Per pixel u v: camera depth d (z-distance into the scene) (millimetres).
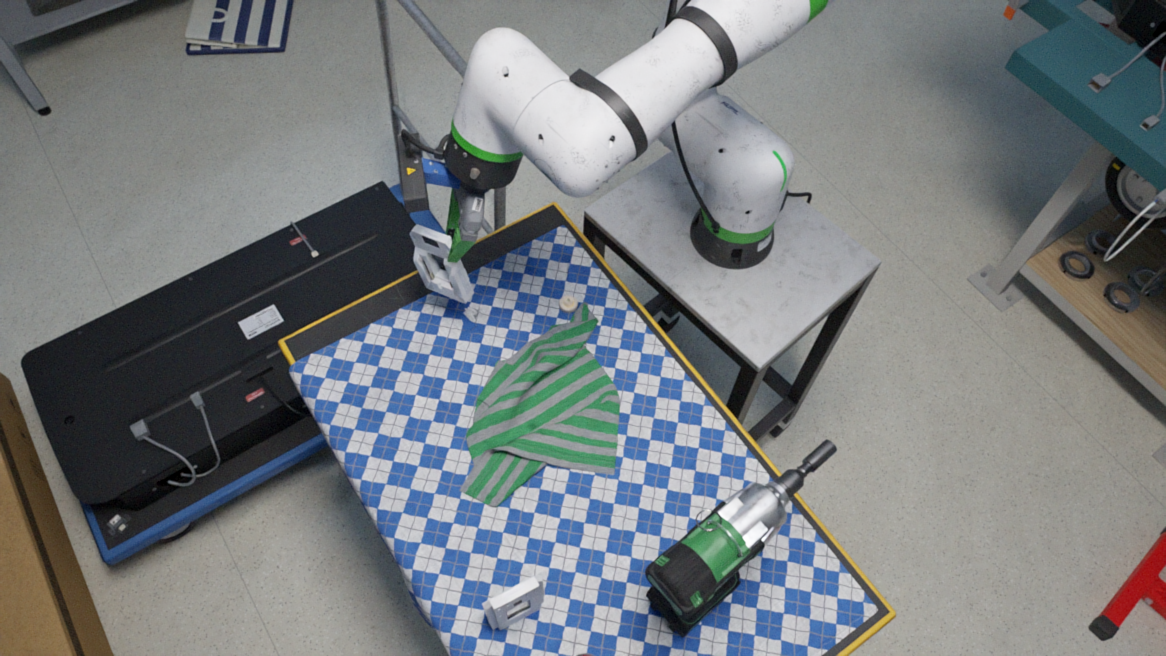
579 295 1456
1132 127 1691
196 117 2709
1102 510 2133
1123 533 2103
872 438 2214
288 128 2698
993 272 2497
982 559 2057
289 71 2831
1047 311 2442
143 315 1984
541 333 1414
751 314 1488
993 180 2695
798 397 2003
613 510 1262
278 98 2765
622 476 1289
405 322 1416
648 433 1327
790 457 2178
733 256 1532
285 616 1930
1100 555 2072
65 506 2041
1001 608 1998
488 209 2558
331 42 2910
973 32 3062
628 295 1461
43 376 1893
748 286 1518
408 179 1104
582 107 964
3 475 1707
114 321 1973
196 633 1903
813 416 2241
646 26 3009
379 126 2716
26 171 2572
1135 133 1682
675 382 1376
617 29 2995
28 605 1579
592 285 1467
